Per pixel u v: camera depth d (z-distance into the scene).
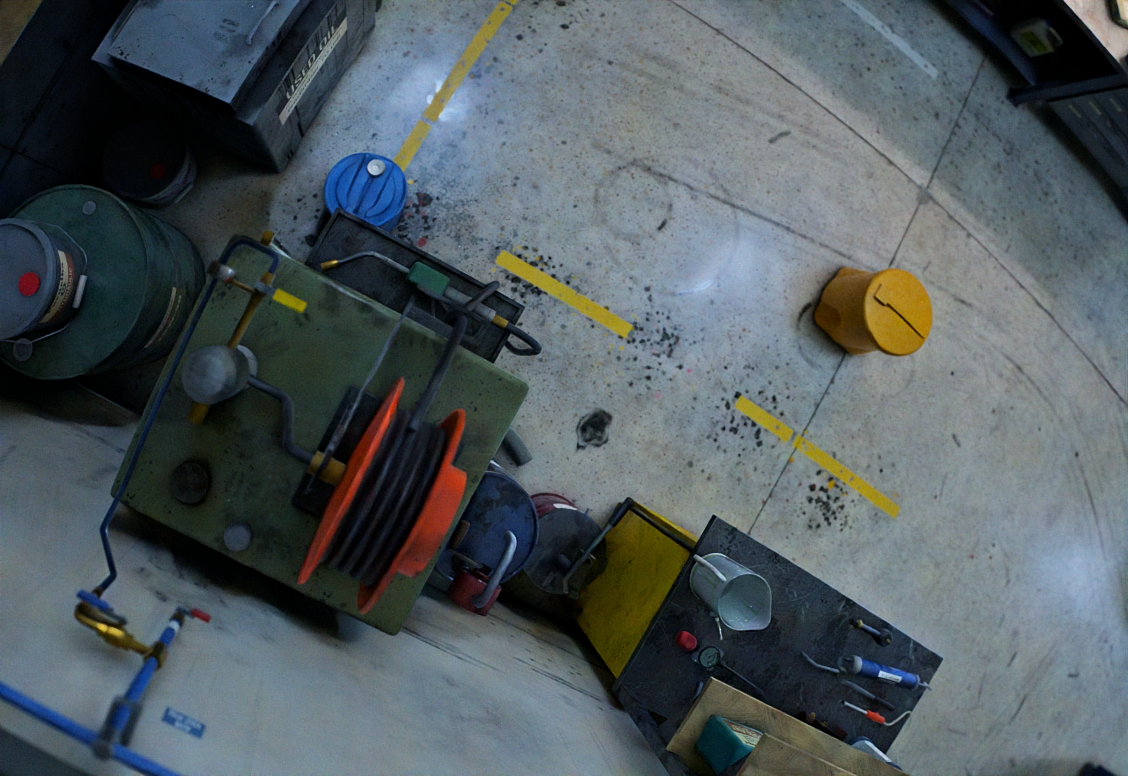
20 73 1.647
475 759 1.740
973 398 3.624
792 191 3.207
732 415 3.429
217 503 1.758
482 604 2.269
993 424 3.683
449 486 1.507
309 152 2.844
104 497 1.932
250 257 1.629
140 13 1.747
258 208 2.869
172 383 1.669
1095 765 4.533
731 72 3.019
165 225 2.538
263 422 1.731
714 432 3.434
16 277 1.710
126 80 2.021
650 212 3.139
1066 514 3.923
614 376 3.298
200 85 1.855
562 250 3.125
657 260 3.198
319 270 2.072
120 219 2.032
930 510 3.735
